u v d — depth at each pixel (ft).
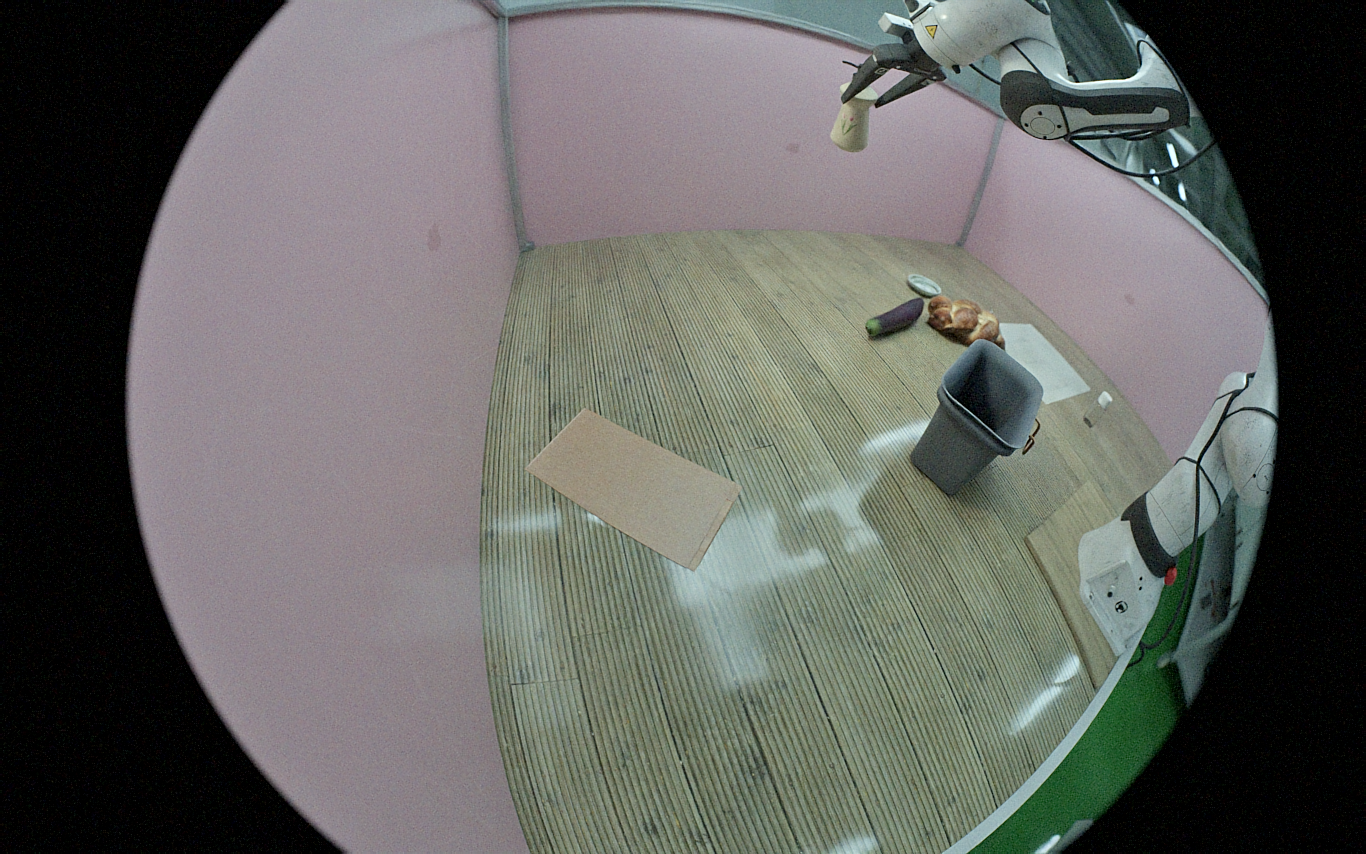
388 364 0.755
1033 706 0.727
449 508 0.997
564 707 0.831
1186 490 0.570
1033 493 1.443
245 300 0.258
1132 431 1.848
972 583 1.145
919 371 2.038
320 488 0.431
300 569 0.321
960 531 1.313
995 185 3.257
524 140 2.201
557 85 1.975
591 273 2.539
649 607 1.094
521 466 1.419
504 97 1.870
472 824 0.358
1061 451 1.653
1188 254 1.127
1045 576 1.113
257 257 0.272
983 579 1.152
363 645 0.405
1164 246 1.391
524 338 1.988
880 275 2.927
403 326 0.849
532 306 2.217
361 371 0.625
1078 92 0.506
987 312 2.379
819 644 1.025
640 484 1.412
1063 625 0.938
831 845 0.518
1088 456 1.632
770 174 2.973
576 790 0.643
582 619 1.041
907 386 1.932
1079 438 1.743
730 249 2.957
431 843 0.211
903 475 1.512
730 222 3.239
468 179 1.414
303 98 0.256
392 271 0.778
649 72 2.094
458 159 1.245
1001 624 1.006
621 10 1.661
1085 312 2.566
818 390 1.850
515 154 2.254
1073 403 2.002
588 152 2.440
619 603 1.093
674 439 1.579
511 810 0.532
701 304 2.319
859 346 2.149
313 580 0.344
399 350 0.820
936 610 1.083
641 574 1.171
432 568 0.786
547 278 2.475
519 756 0.688
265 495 0.285
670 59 2.050
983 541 1.274
